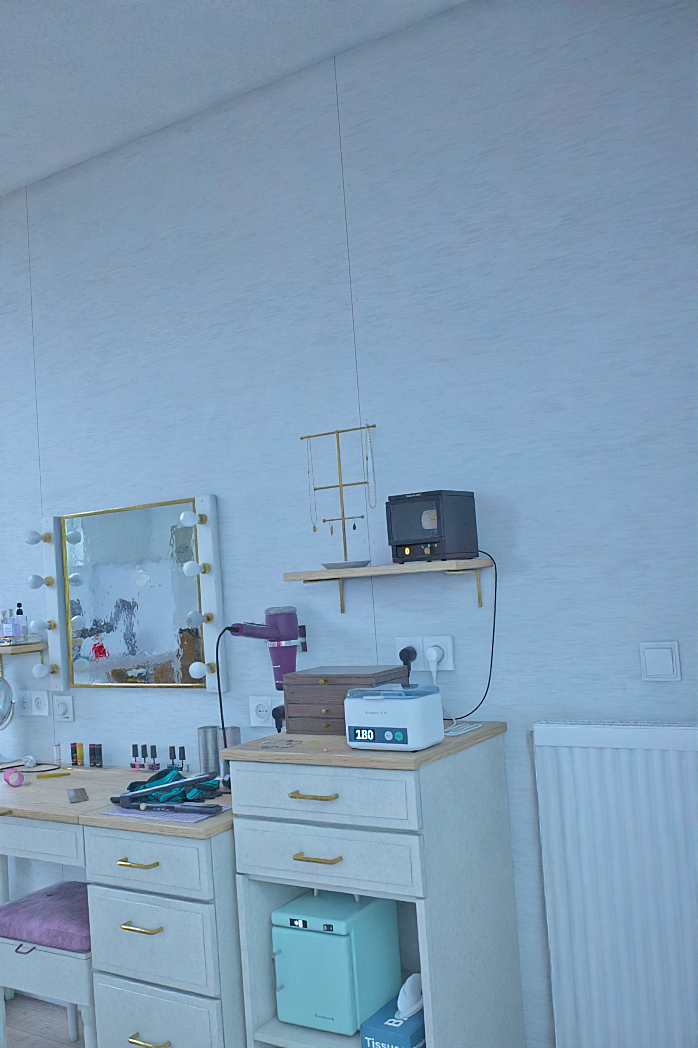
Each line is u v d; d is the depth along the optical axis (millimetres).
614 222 2085
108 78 2509
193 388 2734
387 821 1884
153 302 2820
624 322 2073
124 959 2196
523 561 2195
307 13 2282
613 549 2083
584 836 2014
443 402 2307
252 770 2065
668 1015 1922
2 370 3188
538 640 2174
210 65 2483
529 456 2189
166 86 2572
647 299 2046
